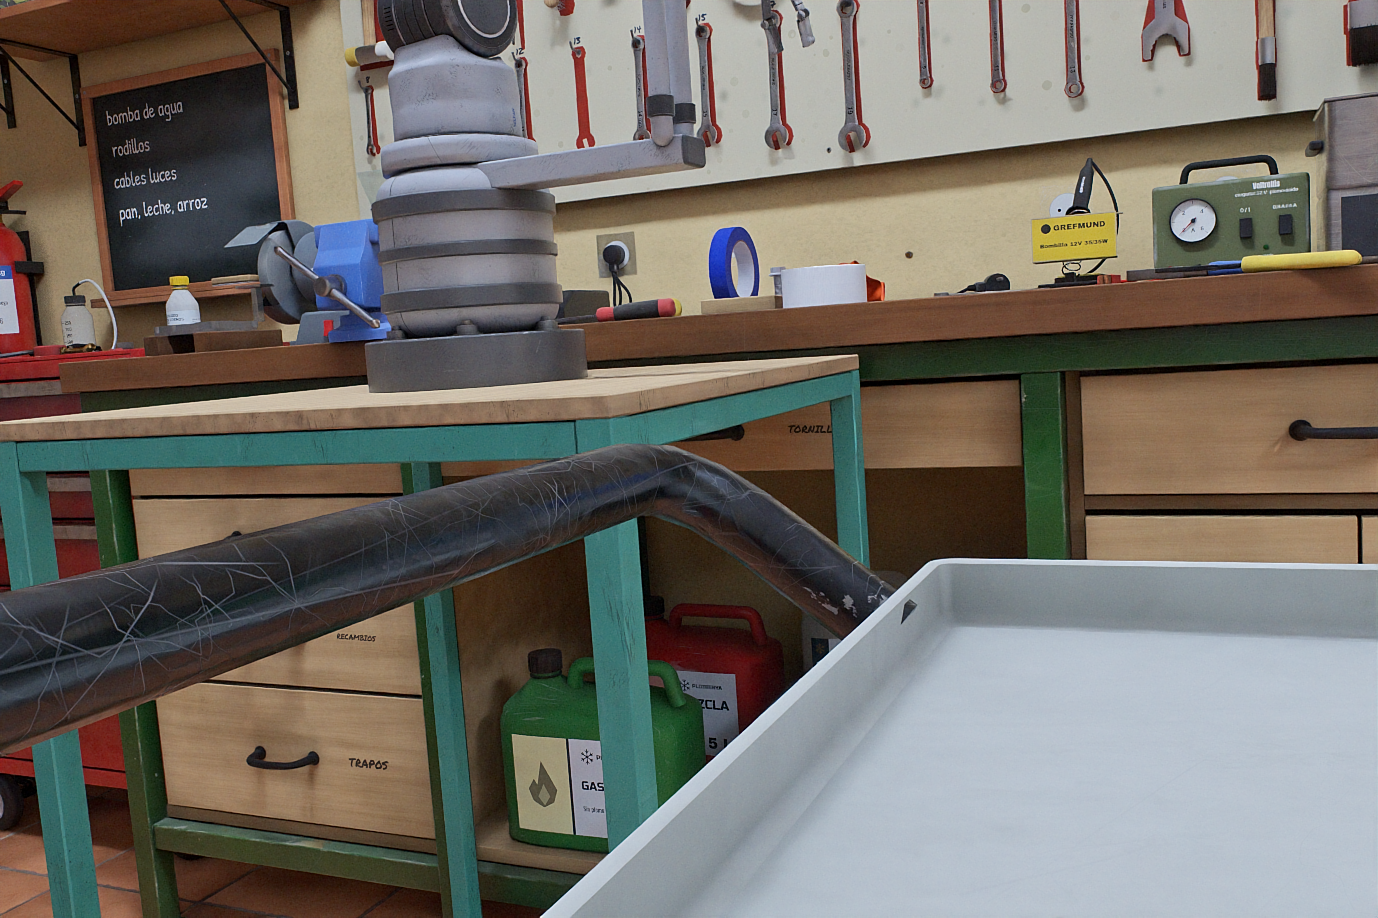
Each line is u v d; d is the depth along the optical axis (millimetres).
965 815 238
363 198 2298
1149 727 280
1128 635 359
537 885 1562
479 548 255
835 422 1259
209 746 1799
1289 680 307
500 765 1765
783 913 203
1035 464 1235
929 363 1267
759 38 1944
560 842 1598
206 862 2123
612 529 755
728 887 212
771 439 1375
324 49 2343
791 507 2065
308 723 1713
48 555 994
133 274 2609
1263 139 1707
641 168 976
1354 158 1393
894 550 2000
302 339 2015
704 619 2159
